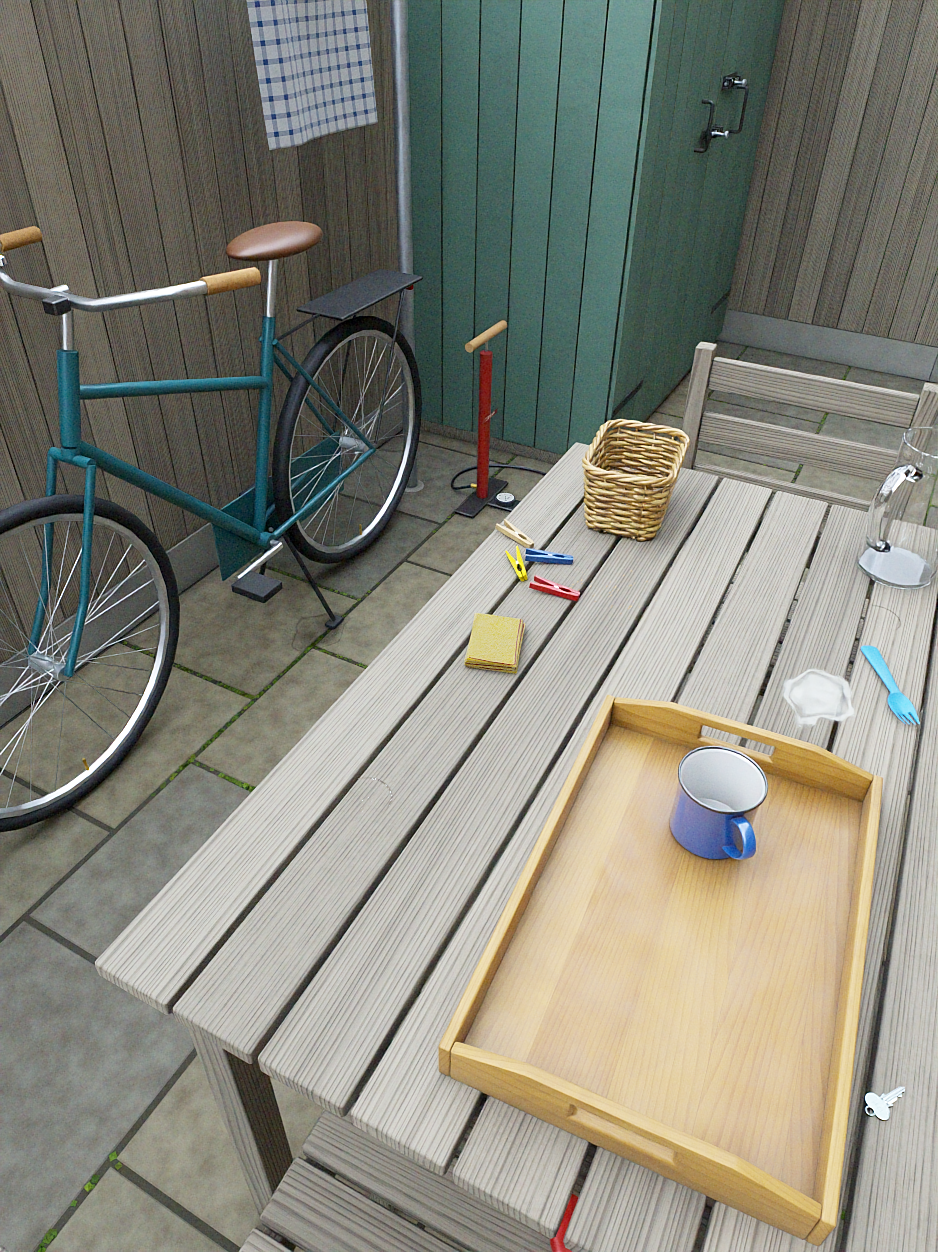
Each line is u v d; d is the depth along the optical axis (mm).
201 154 2059
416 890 867
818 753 940
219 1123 1371
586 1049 736
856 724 1060
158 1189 1297
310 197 2448
